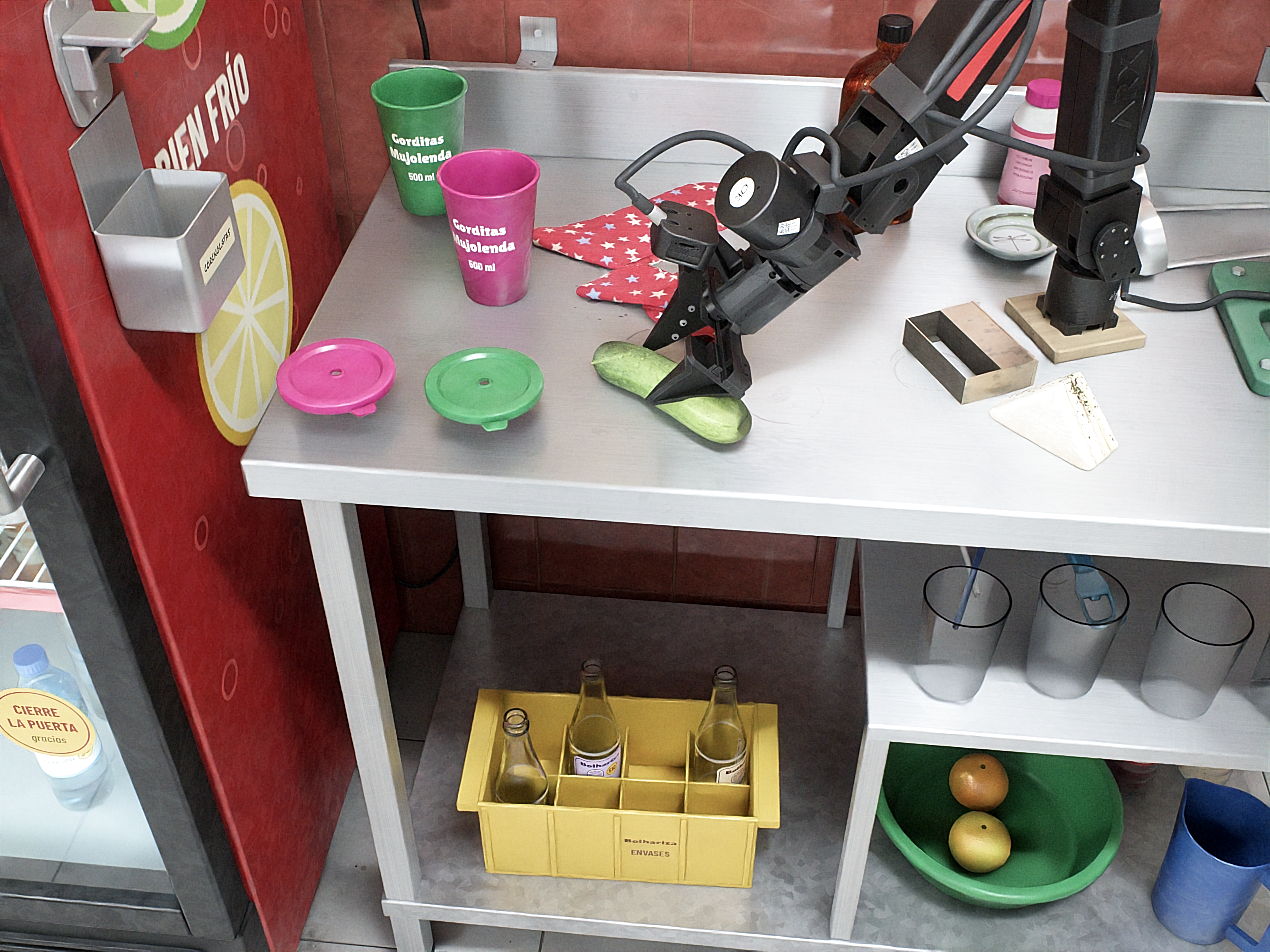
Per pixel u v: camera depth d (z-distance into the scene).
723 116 1.442
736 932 1.530
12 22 0.865
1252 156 1.411
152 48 1.065
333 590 1.230
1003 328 1.184
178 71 1.115
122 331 1.046
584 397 1.156
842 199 0.990
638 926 1.538
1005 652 1.341
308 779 1.602
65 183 0.945
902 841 1.524
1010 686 1.308
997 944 1.520
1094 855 1.532
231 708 1.334
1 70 0.856
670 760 1.688
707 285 1.069
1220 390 1.166
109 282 1.010
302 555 1.523
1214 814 1.513
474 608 1.919
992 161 1.444
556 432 1.119
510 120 1.470
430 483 1.084
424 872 1.589
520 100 1.453
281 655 1.474
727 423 1.069
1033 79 1.431
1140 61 1.033
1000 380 1.146
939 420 1.132
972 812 1.582
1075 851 1.606
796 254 1.004
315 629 1.590
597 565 1.968
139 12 1.038
